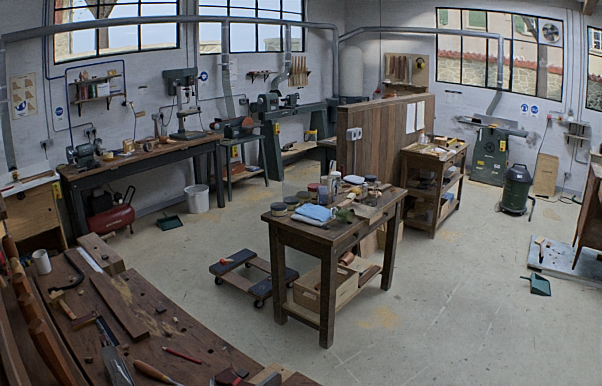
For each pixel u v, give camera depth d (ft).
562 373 5.236
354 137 8.723
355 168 9.366
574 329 6.357
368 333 7.340
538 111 14.856
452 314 7.695
